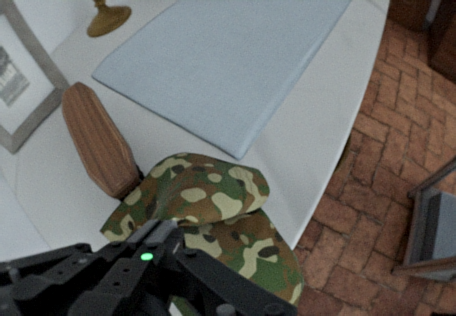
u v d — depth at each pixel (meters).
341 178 1.175
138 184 0.234
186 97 0.269
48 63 0.258
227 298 0.065
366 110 1.322
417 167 1.145
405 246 0.986
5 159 0.281
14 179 0.262
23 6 0.265
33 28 0.314
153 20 0.355
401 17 1.592
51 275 0.063
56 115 0.298
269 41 0.300
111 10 0.358
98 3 0.334
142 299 0.066
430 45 1.457
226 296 0.066
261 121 0.245
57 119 0.295
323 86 0.271
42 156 0.271
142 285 0.069
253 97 0.261
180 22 0.339
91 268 0.076
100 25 0.357
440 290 0.839
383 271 0.956
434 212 0.844
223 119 0.250
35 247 0.527
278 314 0.054
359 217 1.084
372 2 0.350
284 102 0.265
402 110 1.302
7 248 0.427
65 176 0.254
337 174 1.186
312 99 0.264
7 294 0.051
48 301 0.050
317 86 0.271
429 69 1.433
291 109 0.261
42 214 0.237
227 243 0.173
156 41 0.325
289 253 0.186
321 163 0.233
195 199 0.165
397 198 1.094
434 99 1.318
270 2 0.344
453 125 1.222
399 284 0.911
